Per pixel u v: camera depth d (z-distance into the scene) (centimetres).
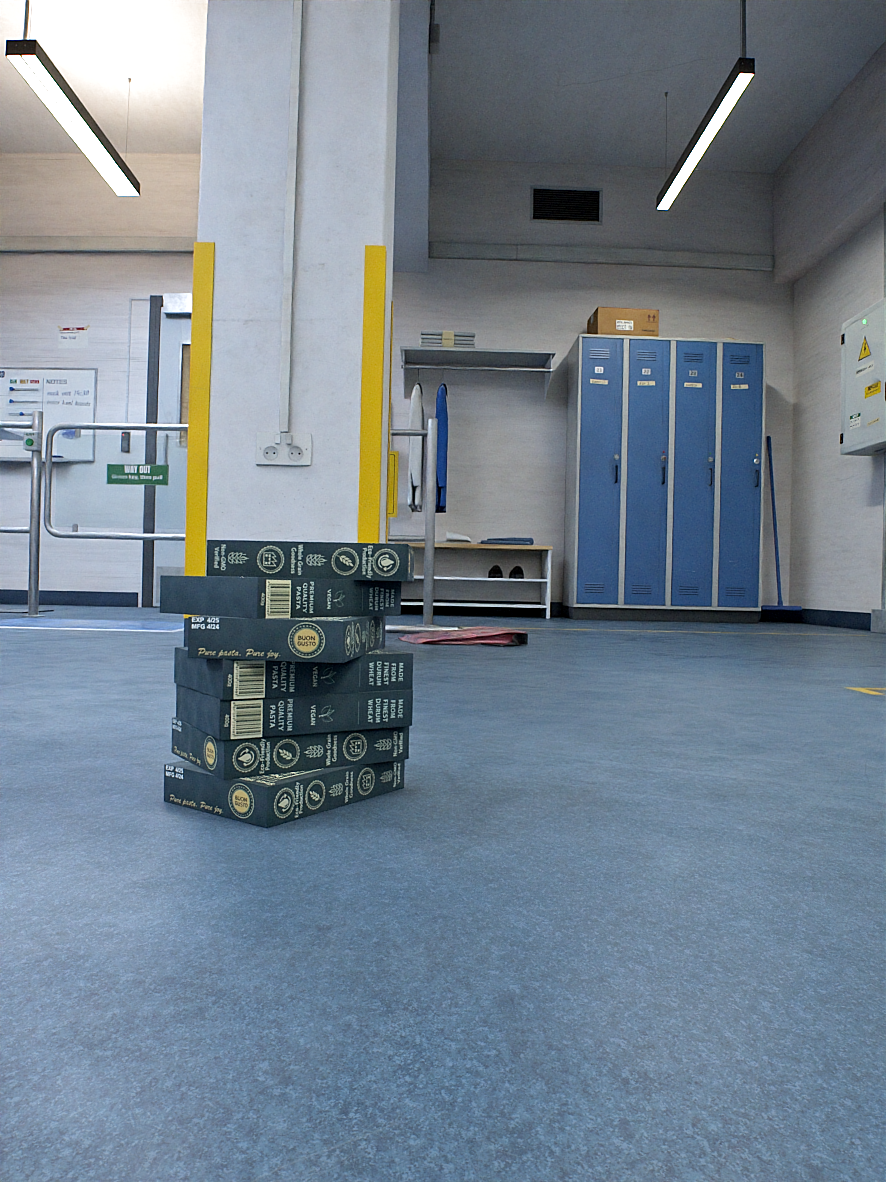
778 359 592.2
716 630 443.8
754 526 547.4
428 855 65.8
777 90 489.0
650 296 590.4
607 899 57.1
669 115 522.0
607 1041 38.8
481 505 590.0
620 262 585.2
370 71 228.3
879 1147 31.0
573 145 563.7
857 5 410.0
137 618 427.1
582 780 92.6
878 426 438.4
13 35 448.9
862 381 455.7
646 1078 35.8
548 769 97.9
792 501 590.9
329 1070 35.9
